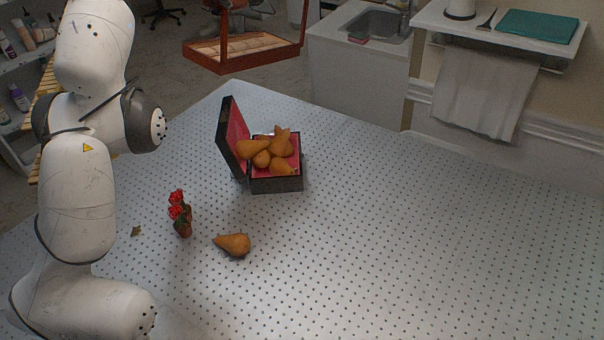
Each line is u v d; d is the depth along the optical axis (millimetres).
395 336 963
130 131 665
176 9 4577
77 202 603
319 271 1106
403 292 1047
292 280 1090
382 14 2241
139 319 640
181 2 4995
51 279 630
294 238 1193
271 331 996
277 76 3540
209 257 1159
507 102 1603
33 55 2400
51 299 636
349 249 1154
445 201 1269
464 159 1408
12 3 2462
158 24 4525
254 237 1204
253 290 1073
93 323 619
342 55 2027
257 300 1051
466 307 1008
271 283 1086
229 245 1121
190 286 1092
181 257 1164
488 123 1719
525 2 1426
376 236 1183
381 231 1196
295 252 1156
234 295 1065
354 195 1308
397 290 1052
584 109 1529
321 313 1016
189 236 1216
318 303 1036
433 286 1055
